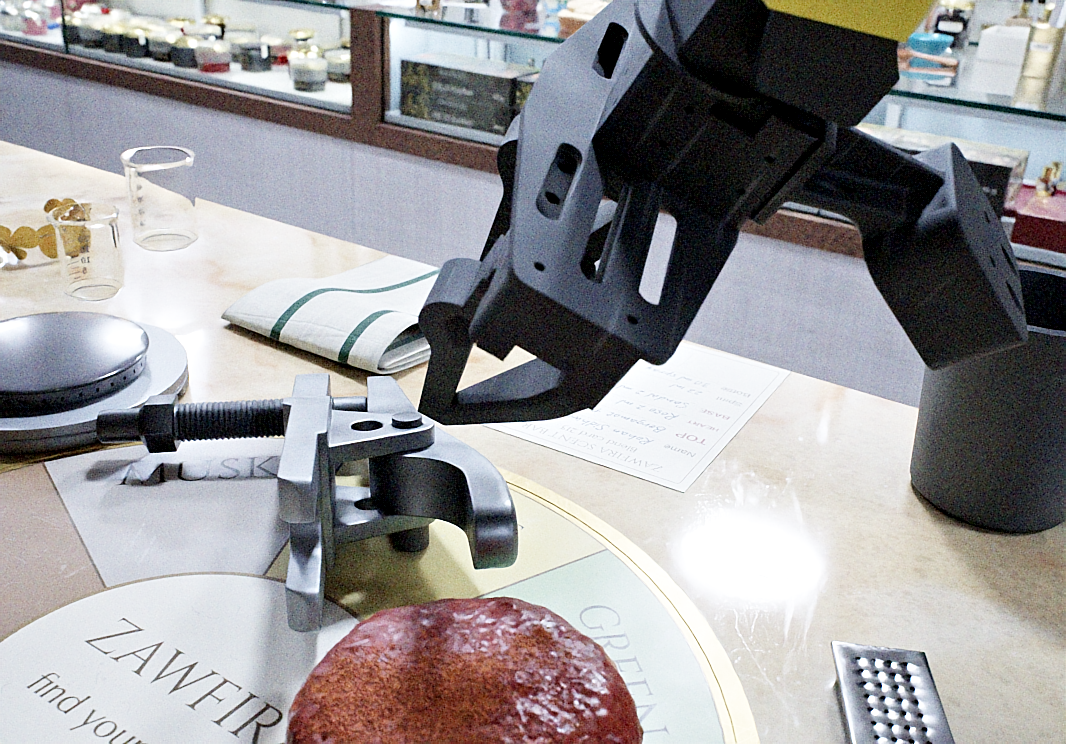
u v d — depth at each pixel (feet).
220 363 1.828
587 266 0.886
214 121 8.376
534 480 1.537
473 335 0.817
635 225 0.868
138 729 1.067
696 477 1.565
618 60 1.025
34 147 9.819
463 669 0.877
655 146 0.893
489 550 1.135
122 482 1.472
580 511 1.464
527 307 0.778
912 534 1.462
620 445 1.639
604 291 0.800
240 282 2.167
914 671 1.153
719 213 0.923
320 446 1.229
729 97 0.835
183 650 1.174
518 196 0.819
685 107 0.864
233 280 2.175
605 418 1.716
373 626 0.932
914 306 0.904
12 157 2.903
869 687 1.127
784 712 1.139
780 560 1.390
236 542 1.360
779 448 1.660
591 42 1.010
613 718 0.848
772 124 0.855
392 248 7.781
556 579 1.324
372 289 2.101
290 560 1.193
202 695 1.114
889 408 1.805
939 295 0.891
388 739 0.811
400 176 7.512
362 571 1.319
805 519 1.482
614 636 1.233
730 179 0.898
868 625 1.279
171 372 1.692
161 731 1.066
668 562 1.373
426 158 7.310
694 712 1.129
